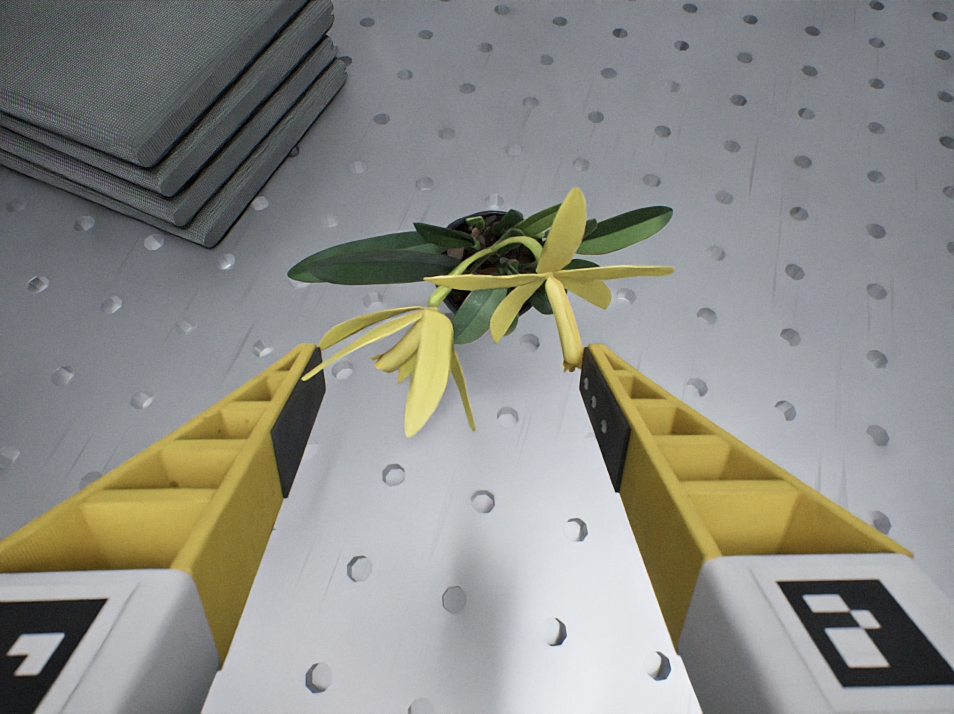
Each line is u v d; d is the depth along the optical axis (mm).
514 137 407
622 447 105
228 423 106
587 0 475
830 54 450
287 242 364
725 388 325
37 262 355
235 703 255
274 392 119
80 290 346
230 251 360
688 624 78
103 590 66
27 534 74
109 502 81
